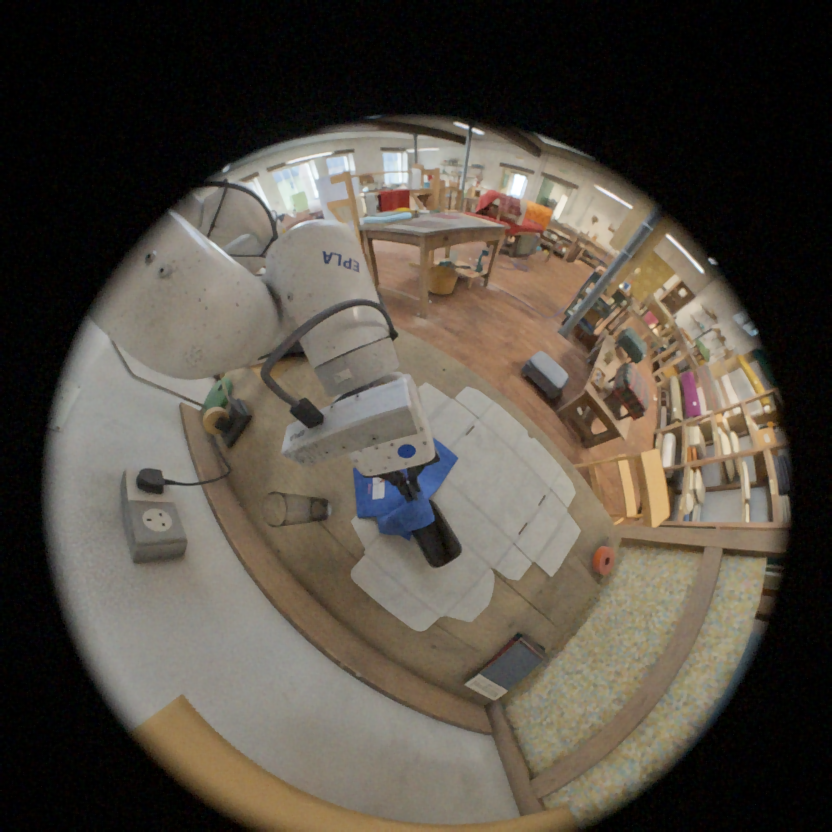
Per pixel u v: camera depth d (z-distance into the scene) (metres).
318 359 0.103
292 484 0.362
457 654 0.326
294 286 0.058
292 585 0.316
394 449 0.186
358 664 0.259
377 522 0.351
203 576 0.167
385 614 0.337
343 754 0.093
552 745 0.120
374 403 0.086
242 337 0.052
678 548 0.184
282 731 0.082
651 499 0.543
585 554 0.345
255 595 0.237
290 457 0.100
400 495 0.295
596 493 0.932
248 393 0.388
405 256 1.563
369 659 0.288
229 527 0.273
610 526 0.350
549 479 0.358
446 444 0.365
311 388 0.384
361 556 0.348
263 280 0.054
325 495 0.359
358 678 0.238
